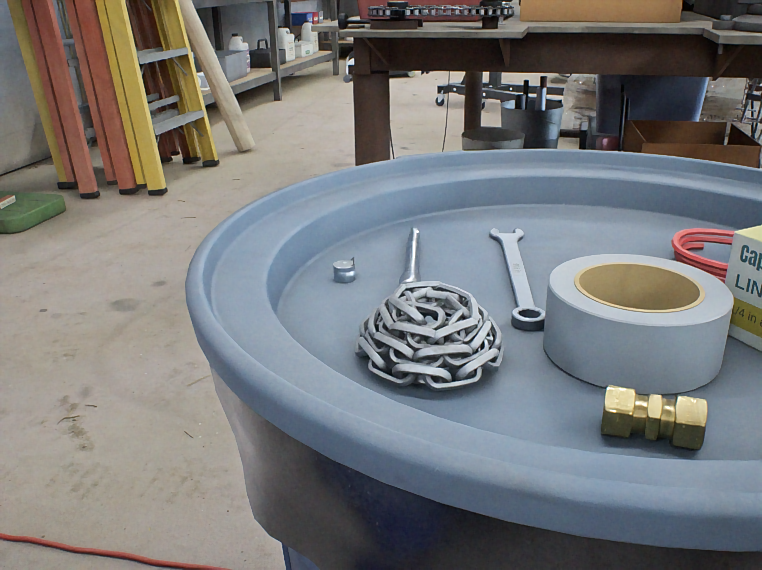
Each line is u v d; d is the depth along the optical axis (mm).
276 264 574
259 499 440
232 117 3897
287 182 3404
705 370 439
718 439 394
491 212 770
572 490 282
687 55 1483
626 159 792
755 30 1282
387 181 758
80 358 1864
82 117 4194
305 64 6119
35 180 3533
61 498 1359
